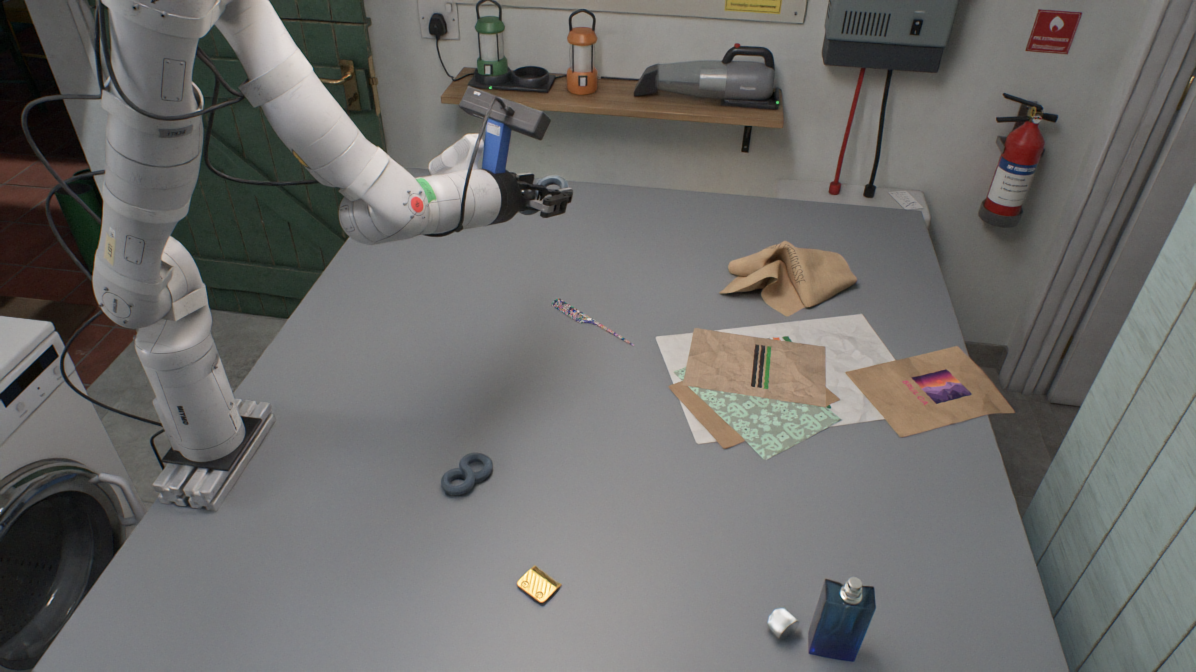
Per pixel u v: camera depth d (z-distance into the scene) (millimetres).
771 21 2189
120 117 784
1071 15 2071
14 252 3288
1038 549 1325
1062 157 2304
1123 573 1067
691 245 1689
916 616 1010
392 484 1171
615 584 1044
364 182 858
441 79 2456
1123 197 2218
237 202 2656
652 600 1026
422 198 903
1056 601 1243
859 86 2210
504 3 2270
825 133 2373
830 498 1159
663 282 1581
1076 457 1231
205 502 1118
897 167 2401
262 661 953
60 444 1610
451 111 2515
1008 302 2621
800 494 1165
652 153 2498
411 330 1454
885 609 1017
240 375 2707
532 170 2598
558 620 1002
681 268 1621
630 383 1349
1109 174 2185
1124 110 2083
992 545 1096
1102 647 1097
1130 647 1031
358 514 1128
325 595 1025
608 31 2289
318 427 1260
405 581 1043
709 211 1801
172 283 978
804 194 2374
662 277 1595
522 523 1119
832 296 1551
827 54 2134
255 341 2849
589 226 1744
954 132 2310
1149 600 1002
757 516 1133
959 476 1194
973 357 2764
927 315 1506
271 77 790
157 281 936
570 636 985
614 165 2543
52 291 3074
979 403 1316
